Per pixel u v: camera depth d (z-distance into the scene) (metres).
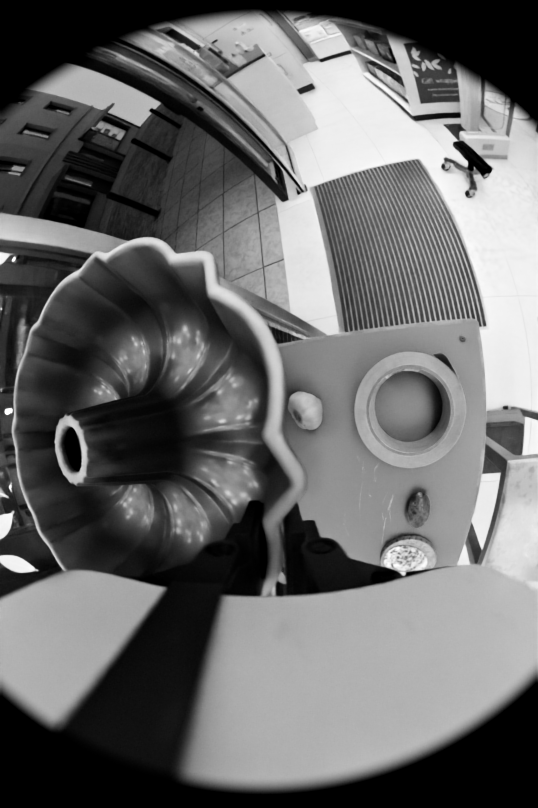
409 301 0.984
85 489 0.180
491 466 0.580
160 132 3.018
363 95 0.648
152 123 3.786
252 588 0.058
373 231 1.024
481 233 0.640
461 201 0.647
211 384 0.177
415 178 0.766
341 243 1.154
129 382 0.194
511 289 0.614
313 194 1.195
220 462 0.174
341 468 0.265
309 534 0.077
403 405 0.218
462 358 0.175
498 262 0.625
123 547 0.161
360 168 0.955
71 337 0.153
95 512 0.175
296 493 0.071
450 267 0.809
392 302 1.040
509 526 0.206
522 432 0.495
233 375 0.167
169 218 2.285
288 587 0.063
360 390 0.205
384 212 0.955
